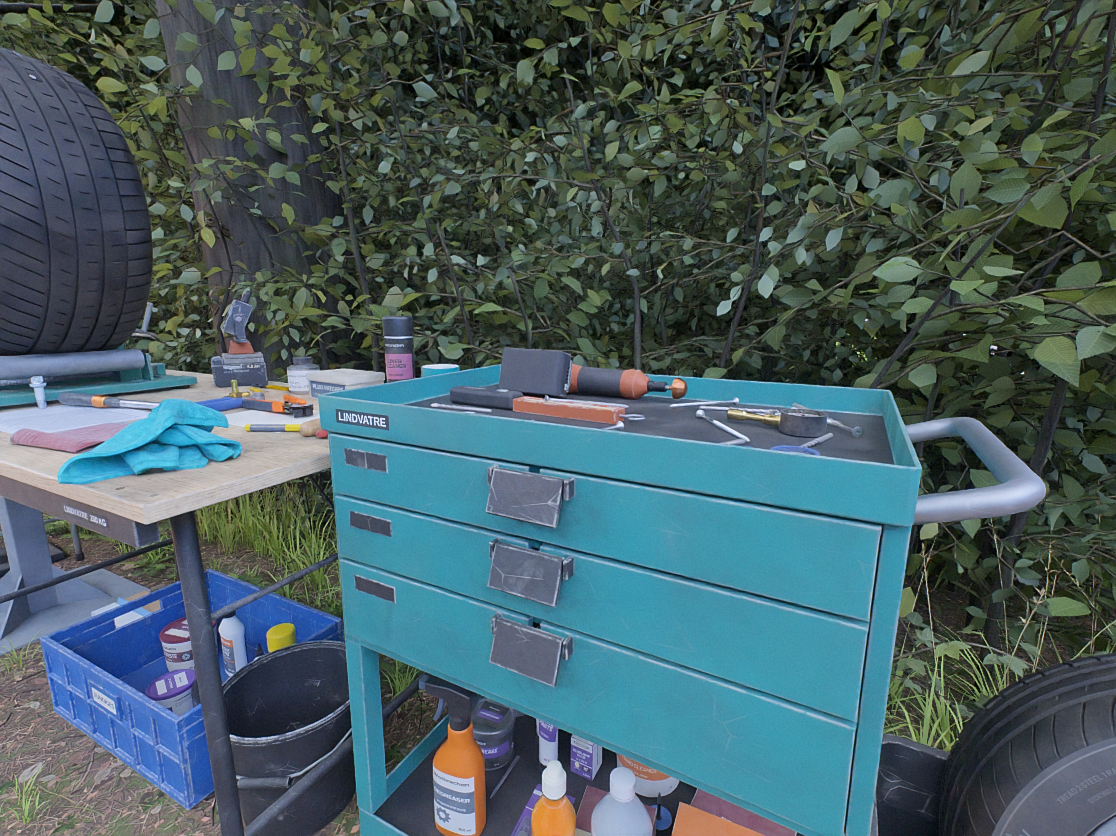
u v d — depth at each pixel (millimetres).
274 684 1233
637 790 989
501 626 654
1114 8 1306
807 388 875
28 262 1048
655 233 2474
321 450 848
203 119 2374
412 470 700
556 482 579
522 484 597
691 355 1910
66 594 1918
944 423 734
